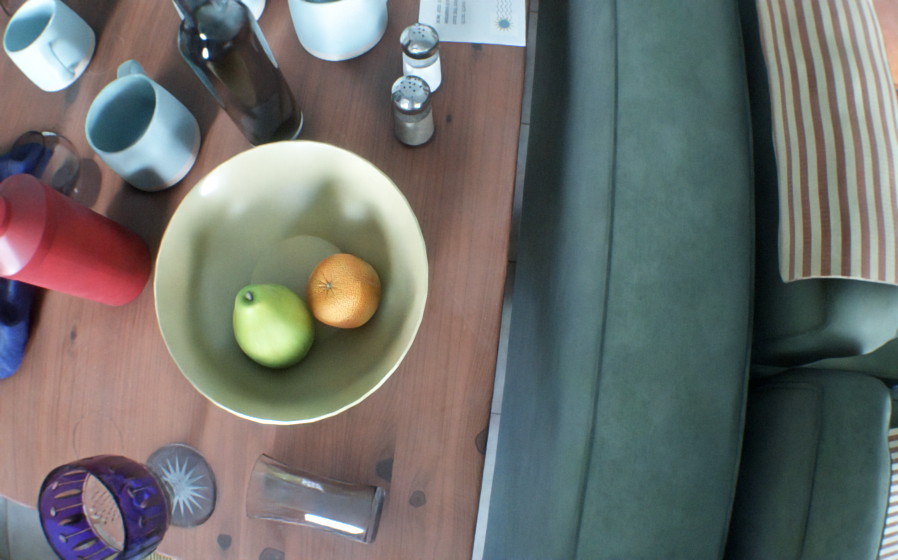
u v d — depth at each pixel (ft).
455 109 1.830
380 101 1.832
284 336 1.497
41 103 1.841
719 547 1.537
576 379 1.690
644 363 1.571
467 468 1.674
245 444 1.676
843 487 1.289
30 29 1.699
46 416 1.673
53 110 1.835
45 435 1.663
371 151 1.807
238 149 1.807
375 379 1.490
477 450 1.682
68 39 1.680
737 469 1.574
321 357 1.670
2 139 1.820
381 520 1.649
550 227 2.423
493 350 1.725
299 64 1.852
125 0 1.905
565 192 2.165
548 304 2.263
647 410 1.552
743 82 1.754
